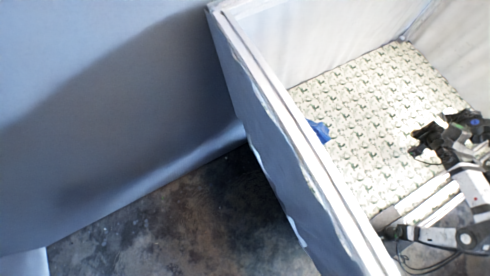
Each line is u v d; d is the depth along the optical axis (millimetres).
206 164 1724
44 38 338
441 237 493
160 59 540
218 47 519
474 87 886
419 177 847
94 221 1608
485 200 398
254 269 1417
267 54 693
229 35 381
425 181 838
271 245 1468
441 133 618
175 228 1558
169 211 1608
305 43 742
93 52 417
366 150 911
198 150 1348
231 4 425
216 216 1571
